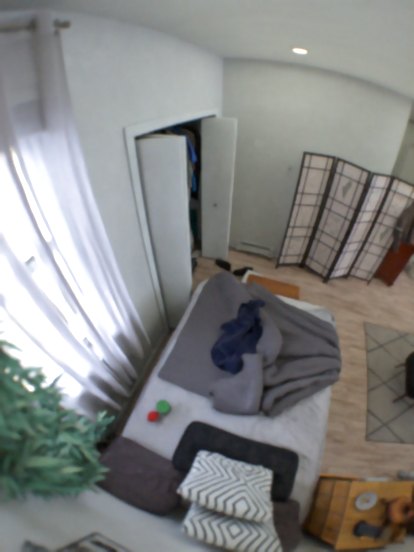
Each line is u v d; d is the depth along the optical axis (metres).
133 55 0.789
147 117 1.144
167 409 1.262
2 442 0.331
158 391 1.410
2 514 0.195
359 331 2.540
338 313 2.750
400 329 2.517
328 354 1.510
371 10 0.262
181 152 1.194
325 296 2.959
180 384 1.433
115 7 0.428
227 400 1.313
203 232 3.145
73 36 0.453
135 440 1.164
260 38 0.946
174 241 1.671
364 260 2.877
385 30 0.350
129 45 0.725
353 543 0.479
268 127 2.206
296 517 0.761
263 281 2.554
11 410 0.374
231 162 2.328
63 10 0.324
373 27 0.373
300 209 2.607
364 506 0.611
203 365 1.531
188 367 1.518
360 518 0.573
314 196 2.477
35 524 0.244
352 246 2.684
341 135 1.939
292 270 3.315
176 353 1.595
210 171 2.471
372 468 1.395
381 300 2.898
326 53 0.968
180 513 0.884
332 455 1.573
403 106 1.363
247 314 1.674
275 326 1.615
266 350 1.485
